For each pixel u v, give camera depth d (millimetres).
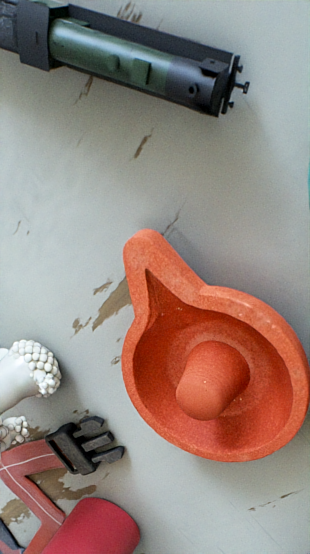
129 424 256
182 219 168
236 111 139
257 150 144
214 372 181
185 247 174
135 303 177
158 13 132
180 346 198
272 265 165
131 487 296
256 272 169
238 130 142
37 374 235
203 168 154
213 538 294
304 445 212
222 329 183
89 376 244
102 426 268
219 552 301
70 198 182
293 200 148
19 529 418
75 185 177
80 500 331
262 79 132
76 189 178
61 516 358
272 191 149
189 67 123
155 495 290
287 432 187
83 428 266
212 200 159
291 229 154
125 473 289
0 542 451
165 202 167
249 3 122
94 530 301
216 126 144
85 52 130
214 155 150
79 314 219
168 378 212
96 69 133
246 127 141
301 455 217
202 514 282
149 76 127
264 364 186
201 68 123
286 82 130
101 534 301
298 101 131
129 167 164
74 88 155
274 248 161
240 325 178
